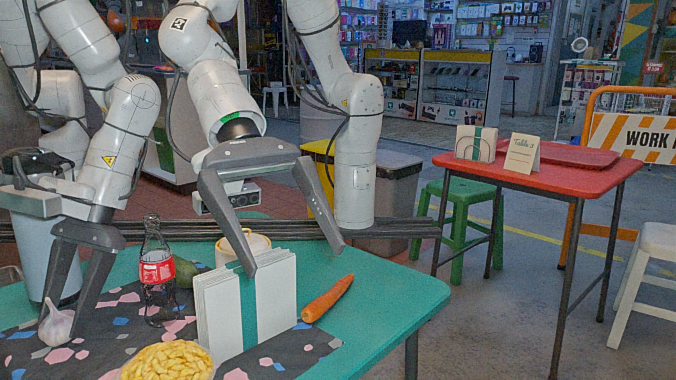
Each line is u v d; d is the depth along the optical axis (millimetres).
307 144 2763
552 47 7488
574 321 1975
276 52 8379
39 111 810
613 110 4925
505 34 7912
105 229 657
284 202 3393
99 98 706
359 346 658
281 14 8077
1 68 1716
